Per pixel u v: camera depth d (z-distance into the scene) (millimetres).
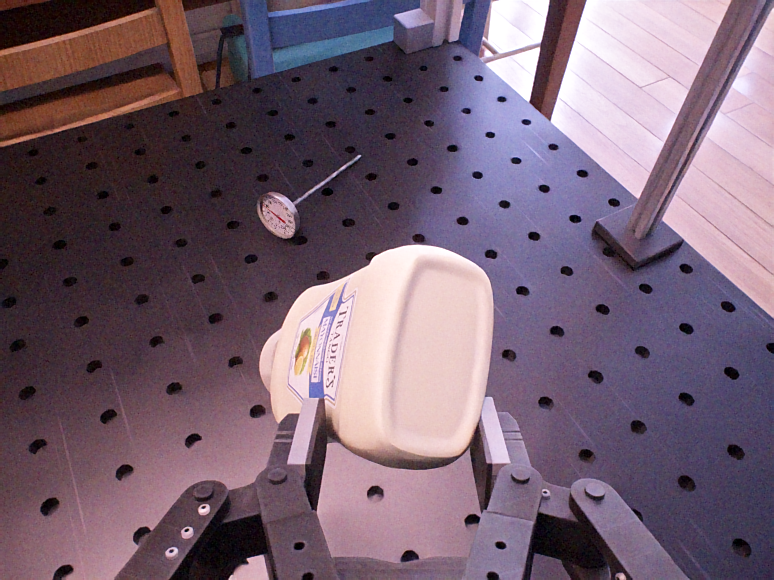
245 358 497
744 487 439
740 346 514
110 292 536
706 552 410
